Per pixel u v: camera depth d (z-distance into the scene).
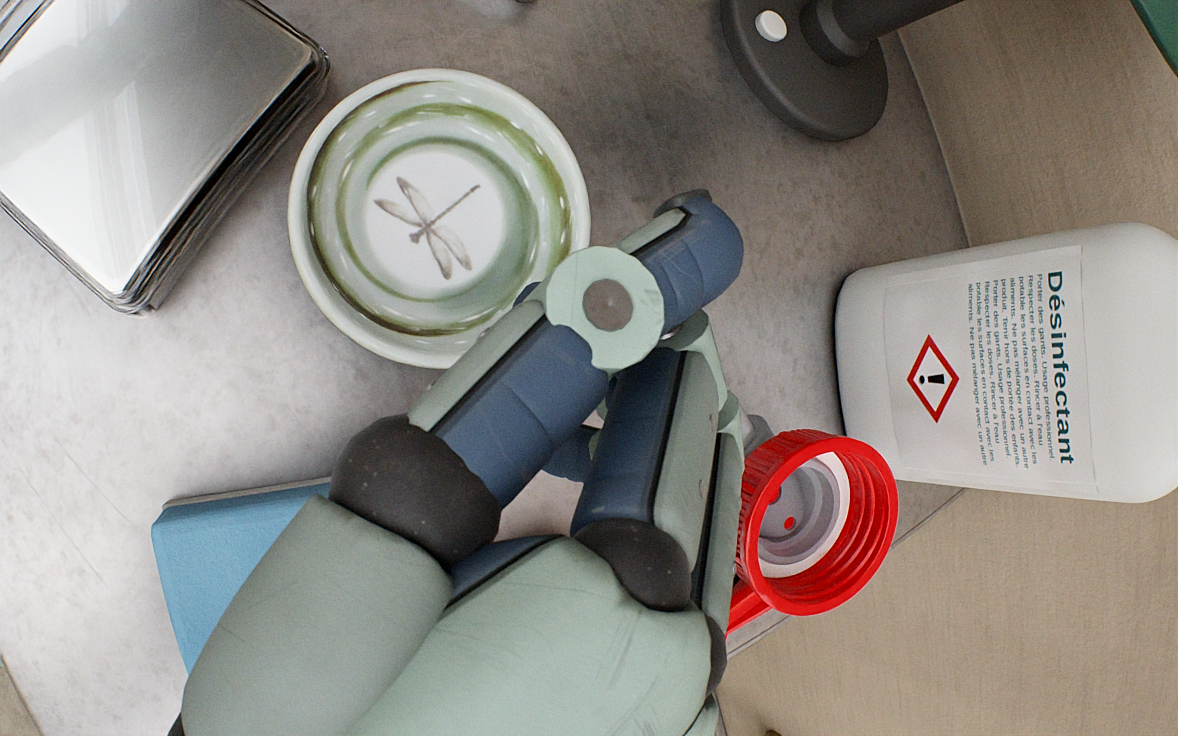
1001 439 0.209
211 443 0.196
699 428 0.082
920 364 0.242
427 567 0.062
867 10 0.239
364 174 0.207
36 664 0.163
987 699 0.396
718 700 0.832
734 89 0.276
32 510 0.168
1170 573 0.245
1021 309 0.195
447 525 0.065
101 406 0.181
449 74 0.203
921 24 0.311
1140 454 0.154
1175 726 0.232
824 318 0.289
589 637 0.059
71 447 0.176
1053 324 0.182
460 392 0.070
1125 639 0.276
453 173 0.219
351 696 0.053
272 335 0.204
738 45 0.268
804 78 0.274
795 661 0.636
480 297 0.220
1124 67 0.209
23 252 0.169
